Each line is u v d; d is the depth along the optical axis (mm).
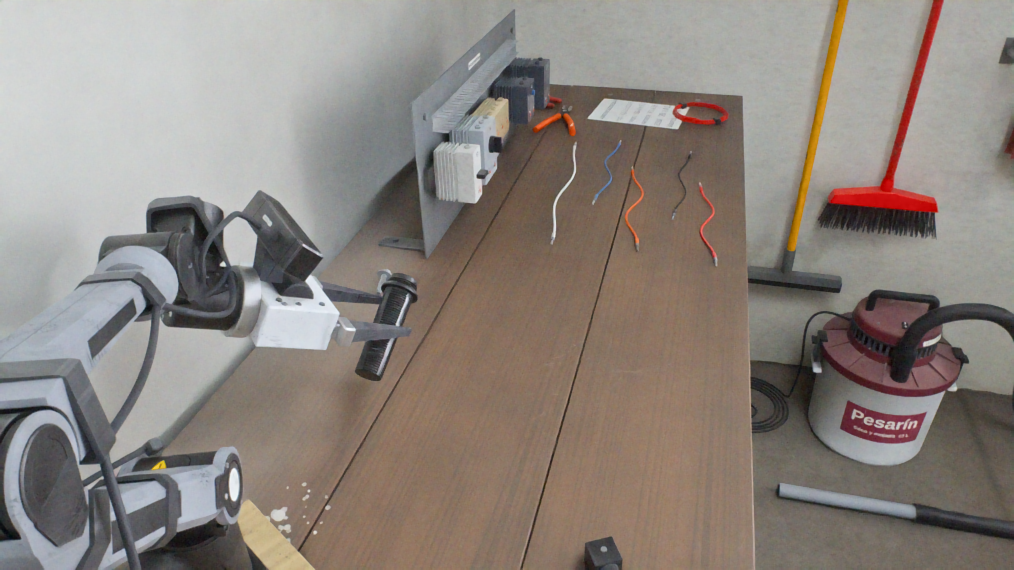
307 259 635
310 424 868
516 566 700
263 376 943
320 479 796
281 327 671
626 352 974
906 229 1924
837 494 1794
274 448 836
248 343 1017
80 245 713
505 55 1486
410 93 1478
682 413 874
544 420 867
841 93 1817
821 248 2044
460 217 1306
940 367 1796
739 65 1841
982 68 1713
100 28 706
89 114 705
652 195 1369
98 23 703
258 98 972
